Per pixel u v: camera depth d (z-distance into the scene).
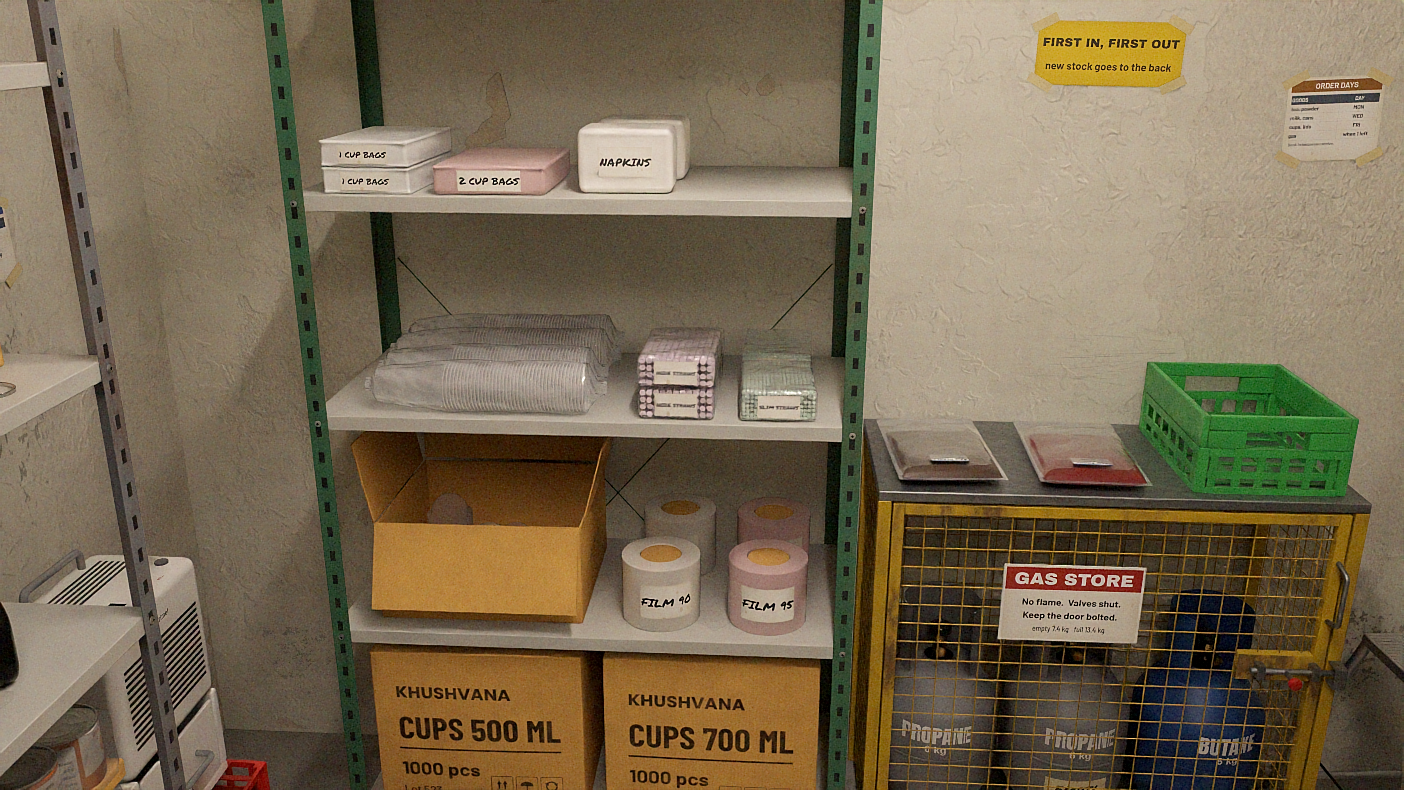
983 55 2.247
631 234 2.404
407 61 2.322
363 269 2.465
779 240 2.388
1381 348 2.378
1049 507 2.108
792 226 2.377
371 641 2.232
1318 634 2.152
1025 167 2.309
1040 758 2.377
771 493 2.568
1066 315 2.398
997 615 2.609
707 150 2.339
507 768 2.330
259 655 2.789
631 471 2.573
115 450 1.555
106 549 2.331
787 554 2.249
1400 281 2.332
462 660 2.259
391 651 2.266
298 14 2.306
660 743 2.287
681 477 2.570
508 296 2.463
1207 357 2.407
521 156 2.068
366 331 2.509
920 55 2.254
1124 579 2.139
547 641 2.207
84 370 1.486
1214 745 2.318
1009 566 2.146
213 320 2.524
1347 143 2.253
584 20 2.274
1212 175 2.290
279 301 2.500
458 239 2.431
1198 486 2.103
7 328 2.015
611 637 2.201
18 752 1.371
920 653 2.442
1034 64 2.246
